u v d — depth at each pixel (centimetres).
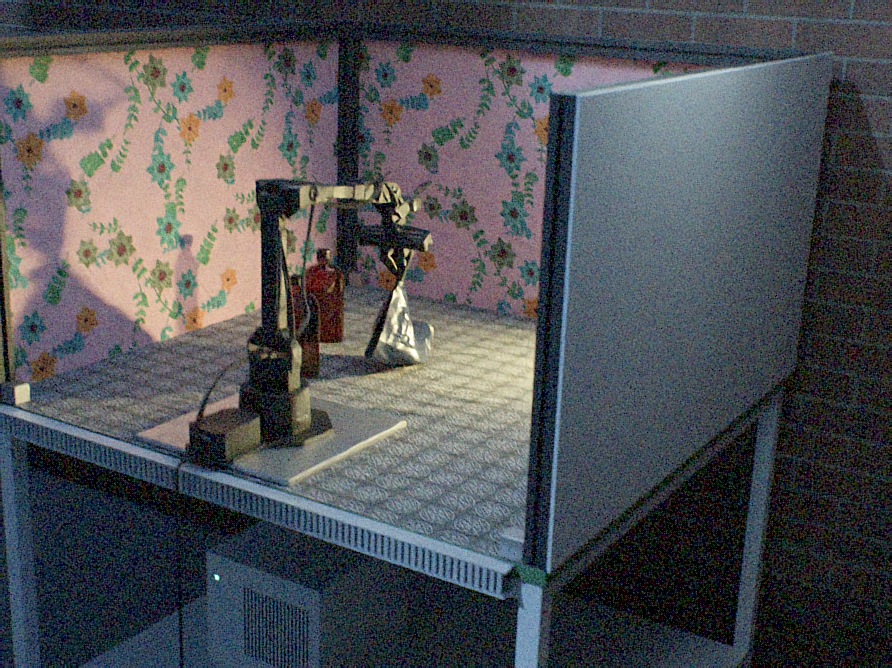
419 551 188.6
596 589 325.5
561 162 165.2
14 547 250.3
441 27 298.1
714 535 303.9
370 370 265.0
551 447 175.2
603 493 192.2
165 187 272.7
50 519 398.9
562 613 305.2
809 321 279.2
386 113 316.8
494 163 303.3
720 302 223.0
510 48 289.4
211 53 277.2
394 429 230.8
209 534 392.3
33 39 231.2
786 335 263.7
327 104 315.9
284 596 262.4
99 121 253.4
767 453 277.5
